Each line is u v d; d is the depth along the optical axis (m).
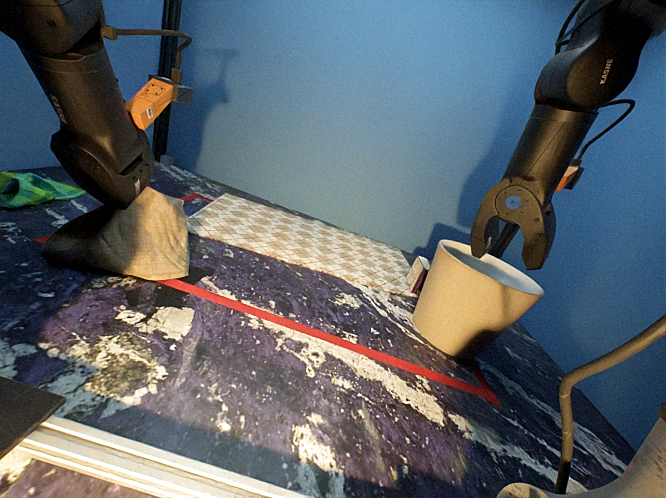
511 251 0.878
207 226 0.606
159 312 0.353
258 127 0.862
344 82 0.796
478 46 0.738
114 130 0.311
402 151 0.851
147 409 0.249
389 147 0.850
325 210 0.942
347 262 0.696
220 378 0.301
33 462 0.195
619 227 0.578
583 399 0.515
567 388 0.149
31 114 0.539
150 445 0.211
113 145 0.318
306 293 0.511
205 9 0.761
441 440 0.328
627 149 0.622
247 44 0.783
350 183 0.901
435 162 0.855
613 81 0.279
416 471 0.284
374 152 0.860
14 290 0.309
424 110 0.805
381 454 0.287
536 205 0.339
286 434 0.272
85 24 0.240
